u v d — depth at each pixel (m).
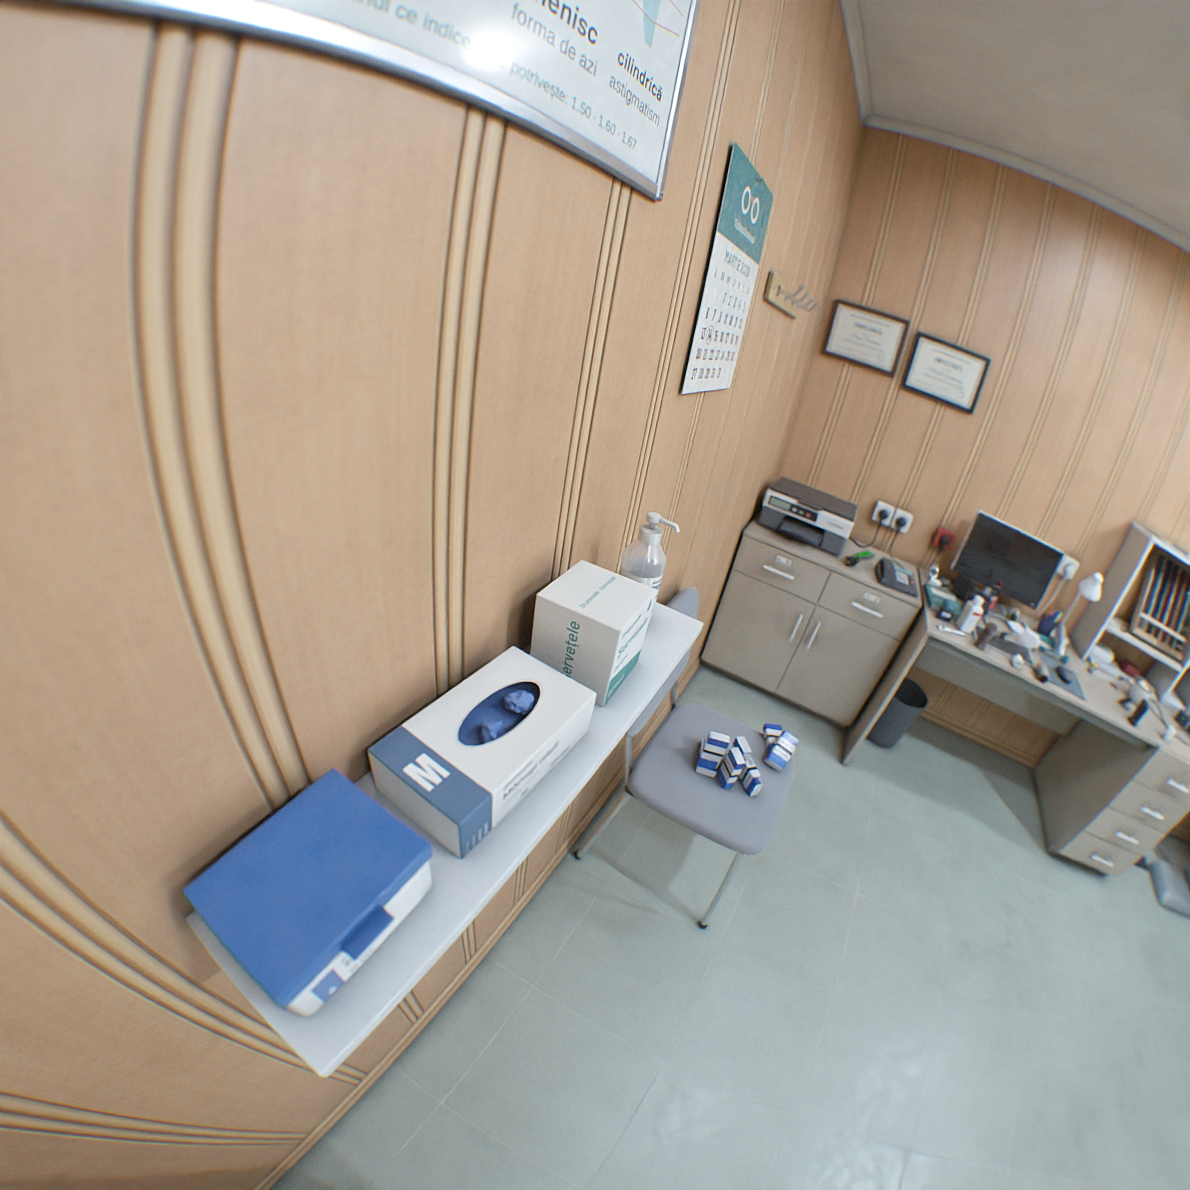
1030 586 1.675
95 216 0.114
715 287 0.729
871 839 1.638
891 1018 1.047
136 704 0.228
